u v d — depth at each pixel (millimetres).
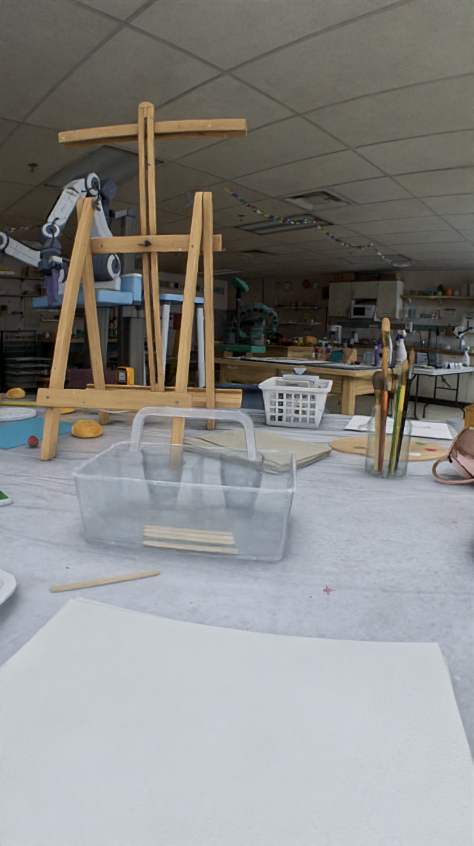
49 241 1313
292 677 269
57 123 2342
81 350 5636
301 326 9451
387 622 367
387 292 7660
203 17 1414
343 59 1674
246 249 6689
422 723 217
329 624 368
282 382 1273
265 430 1190
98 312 1995
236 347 5138
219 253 7095
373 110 2156
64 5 1273
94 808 158
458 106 1928
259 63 1774
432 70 1641
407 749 198
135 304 1756
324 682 263
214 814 161
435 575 447
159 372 1165
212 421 1159
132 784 176
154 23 1444
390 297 7632
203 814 161
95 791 168
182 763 194
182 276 9797
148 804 164
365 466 872
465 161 2646
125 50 1634
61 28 1412
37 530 527
